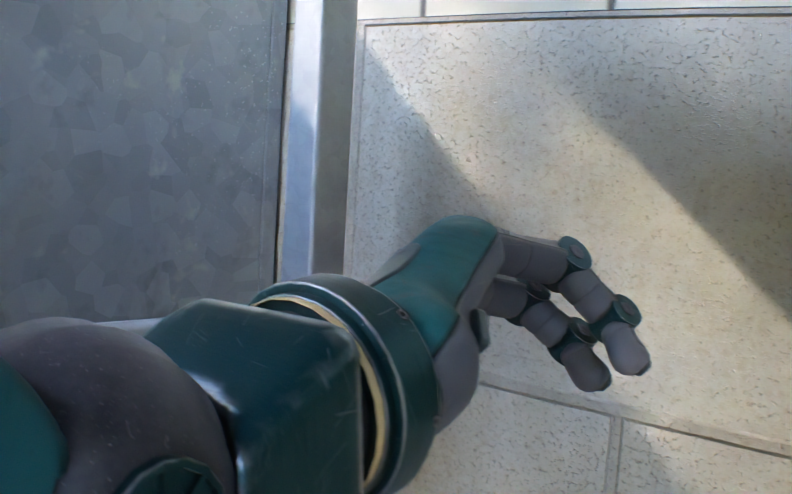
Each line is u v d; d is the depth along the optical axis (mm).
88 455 211
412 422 286
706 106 581
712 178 581
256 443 245
